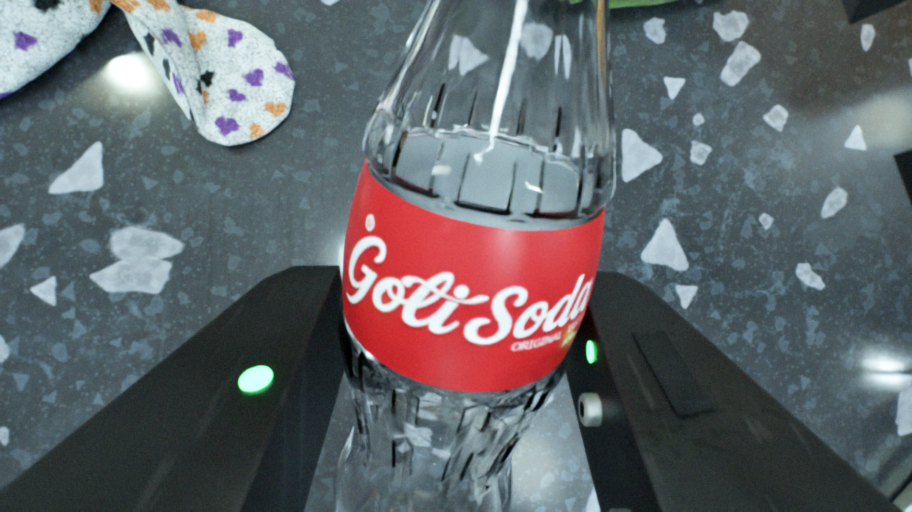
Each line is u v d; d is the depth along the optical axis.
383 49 0.289
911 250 0.320
